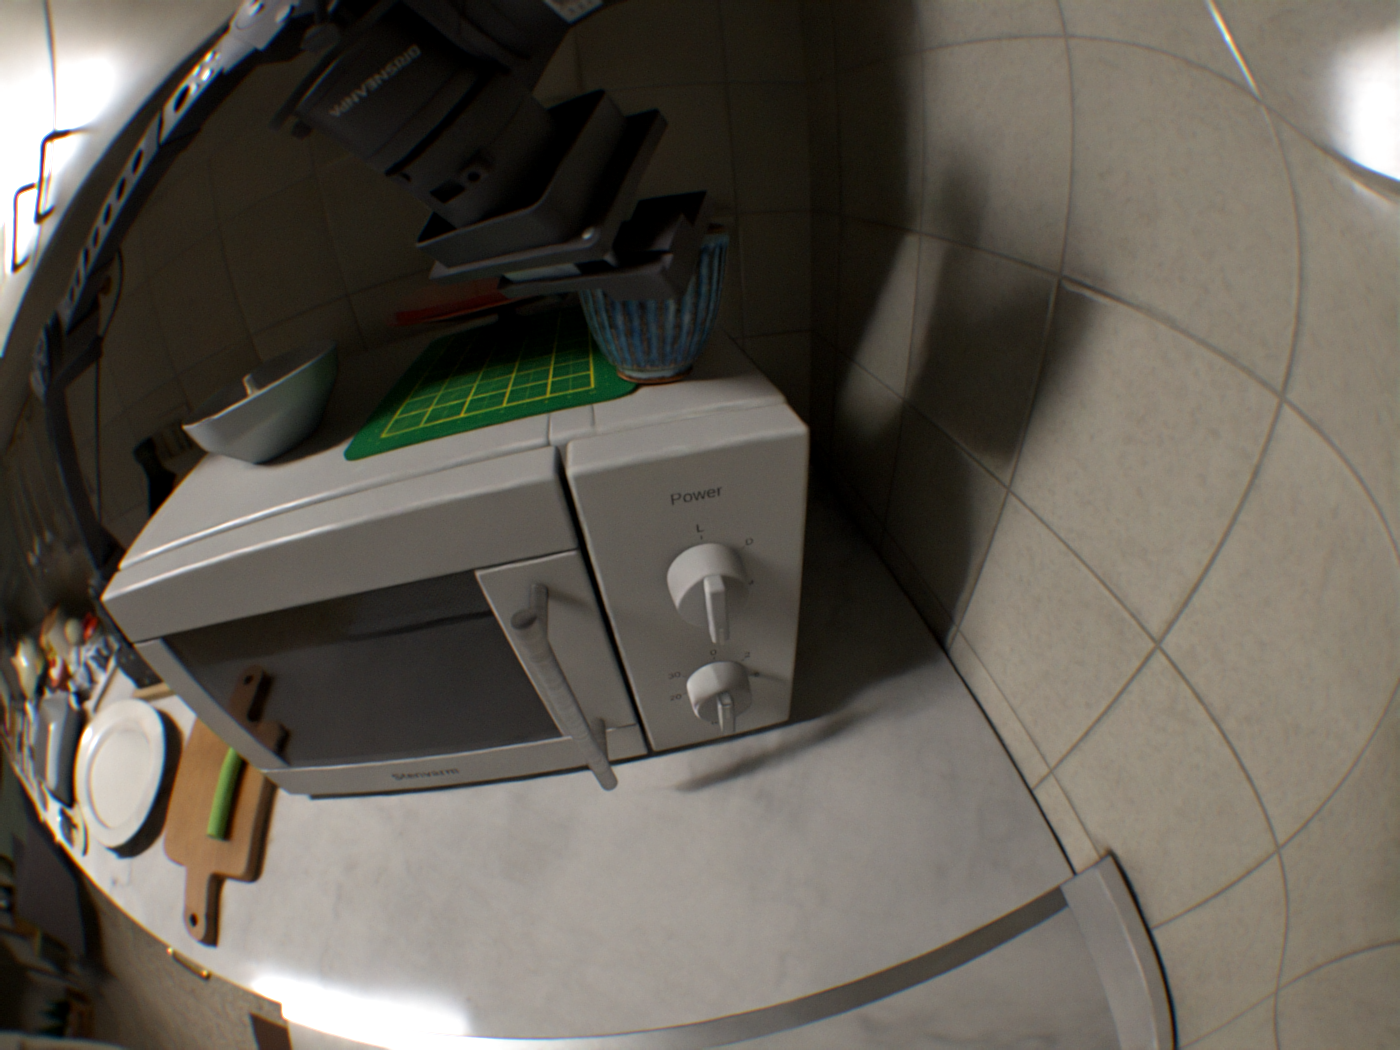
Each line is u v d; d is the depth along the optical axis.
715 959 0.262
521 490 0.209
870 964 0.247
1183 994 0.109
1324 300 0.059
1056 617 0.287
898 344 0.416
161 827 0.284
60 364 0.137
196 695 0.240
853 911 0.277
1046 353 0.252
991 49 0.182
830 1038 0.206
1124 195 0.156
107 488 0.449
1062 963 0.205
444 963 0.254
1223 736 0.154
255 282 0.401
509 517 0.216
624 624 0.274
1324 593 0.093
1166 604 0.196
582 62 0.362
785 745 0.381
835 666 0.435
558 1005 0.238
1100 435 0.226
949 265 0.316
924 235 0.332
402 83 0.093
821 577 0.522
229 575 0.196
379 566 0.216
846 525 0.583
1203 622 0.171
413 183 0.129
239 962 0.205
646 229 0.159
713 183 0.471
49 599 0.469
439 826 0.339
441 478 0.217
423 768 0.332
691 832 0.333
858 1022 0.212
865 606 0.485
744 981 0.249
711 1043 0.211
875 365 0.467
